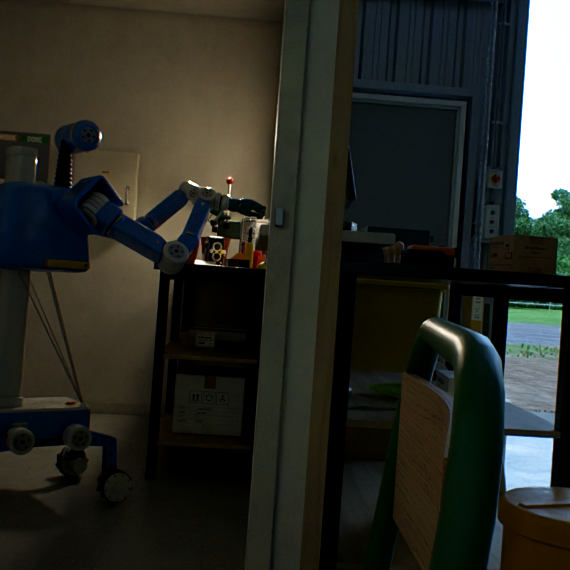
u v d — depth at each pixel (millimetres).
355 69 5136
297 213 1943
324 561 2072
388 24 5122
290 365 1942
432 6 5151
